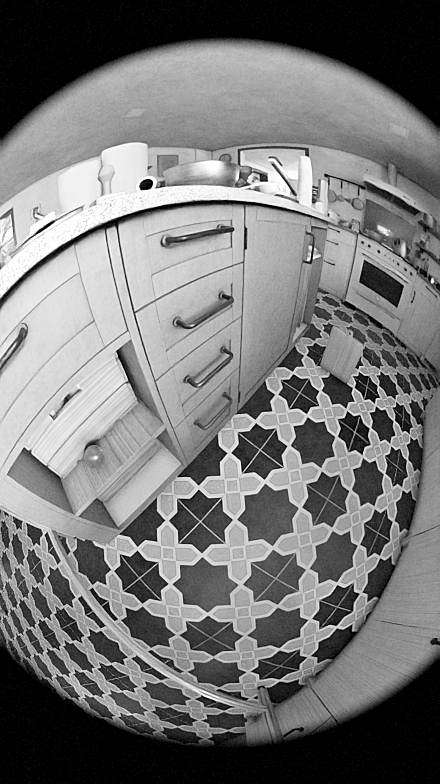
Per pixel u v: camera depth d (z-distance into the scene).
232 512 0.736
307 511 0.713
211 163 0.273
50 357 0.198
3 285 0.058
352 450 0.866
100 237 0.169
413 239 0.841
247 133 0.860
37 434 0.283
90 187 0.200
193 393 0.576
